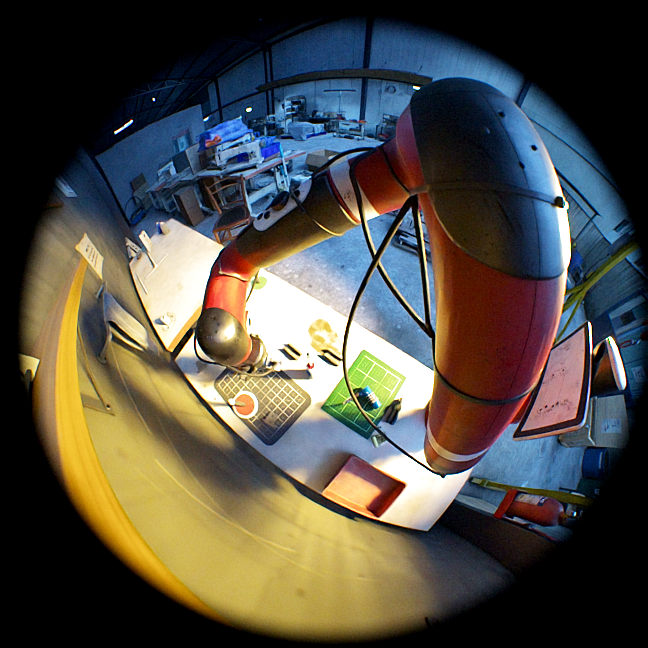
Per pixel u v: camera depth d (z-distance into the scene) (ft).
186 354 2.123
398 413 1.858
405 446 1.775
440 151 0.164
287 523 0.855
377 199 0.633
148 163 6.506
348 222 0.741
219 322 0.927
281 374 2.079
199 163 5.188
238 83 8.310
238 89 9.784
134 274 2.798
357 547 0.789
